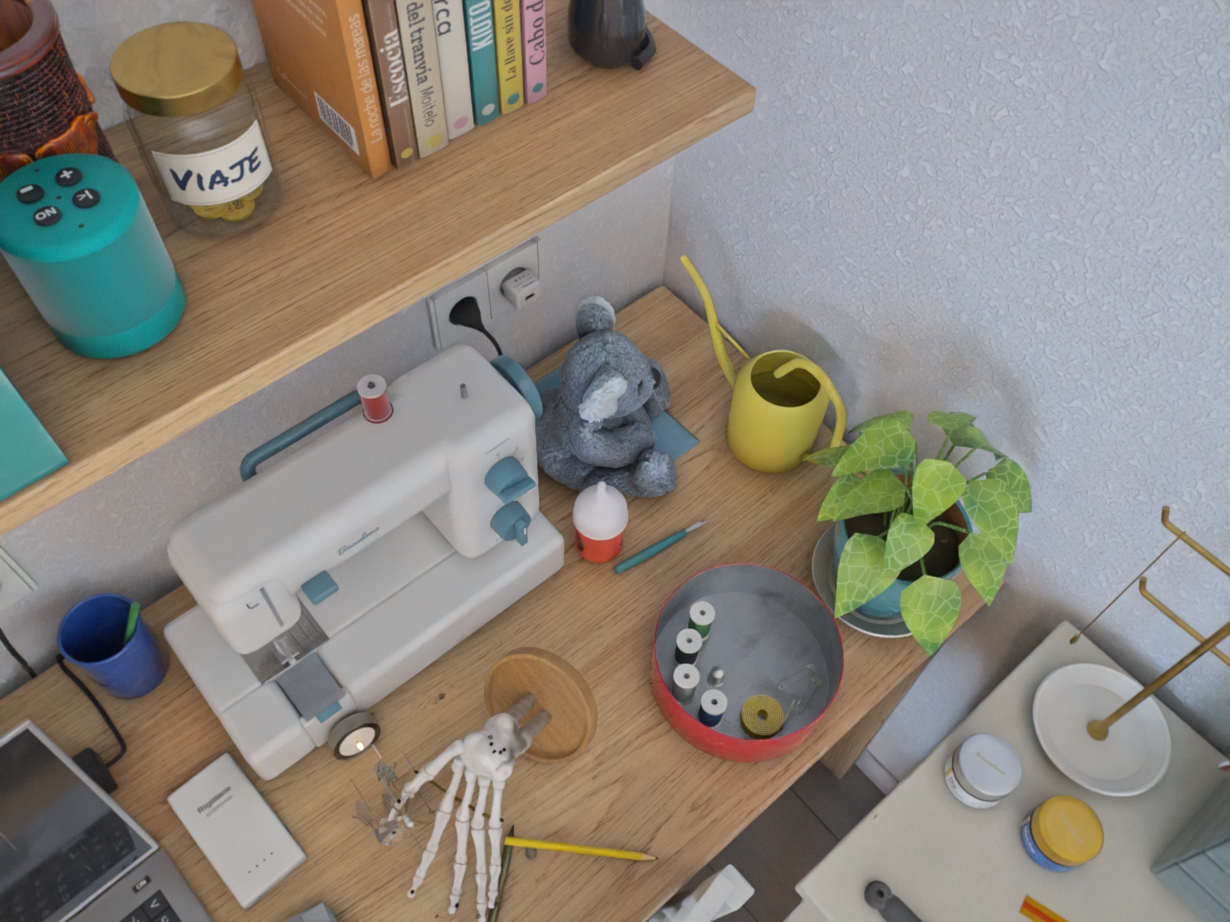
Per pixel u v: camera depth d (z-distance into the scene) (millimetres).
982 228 941
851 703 1075
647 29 809
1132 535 1002
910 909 936
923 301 1052
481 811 947
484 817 999
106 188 572
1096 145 808
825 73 988
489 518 1015
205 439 1028
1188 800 1011
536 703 1008
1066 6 766
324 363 1071
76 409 605
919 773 1017
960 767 973
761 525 1190
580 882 969
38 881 884
